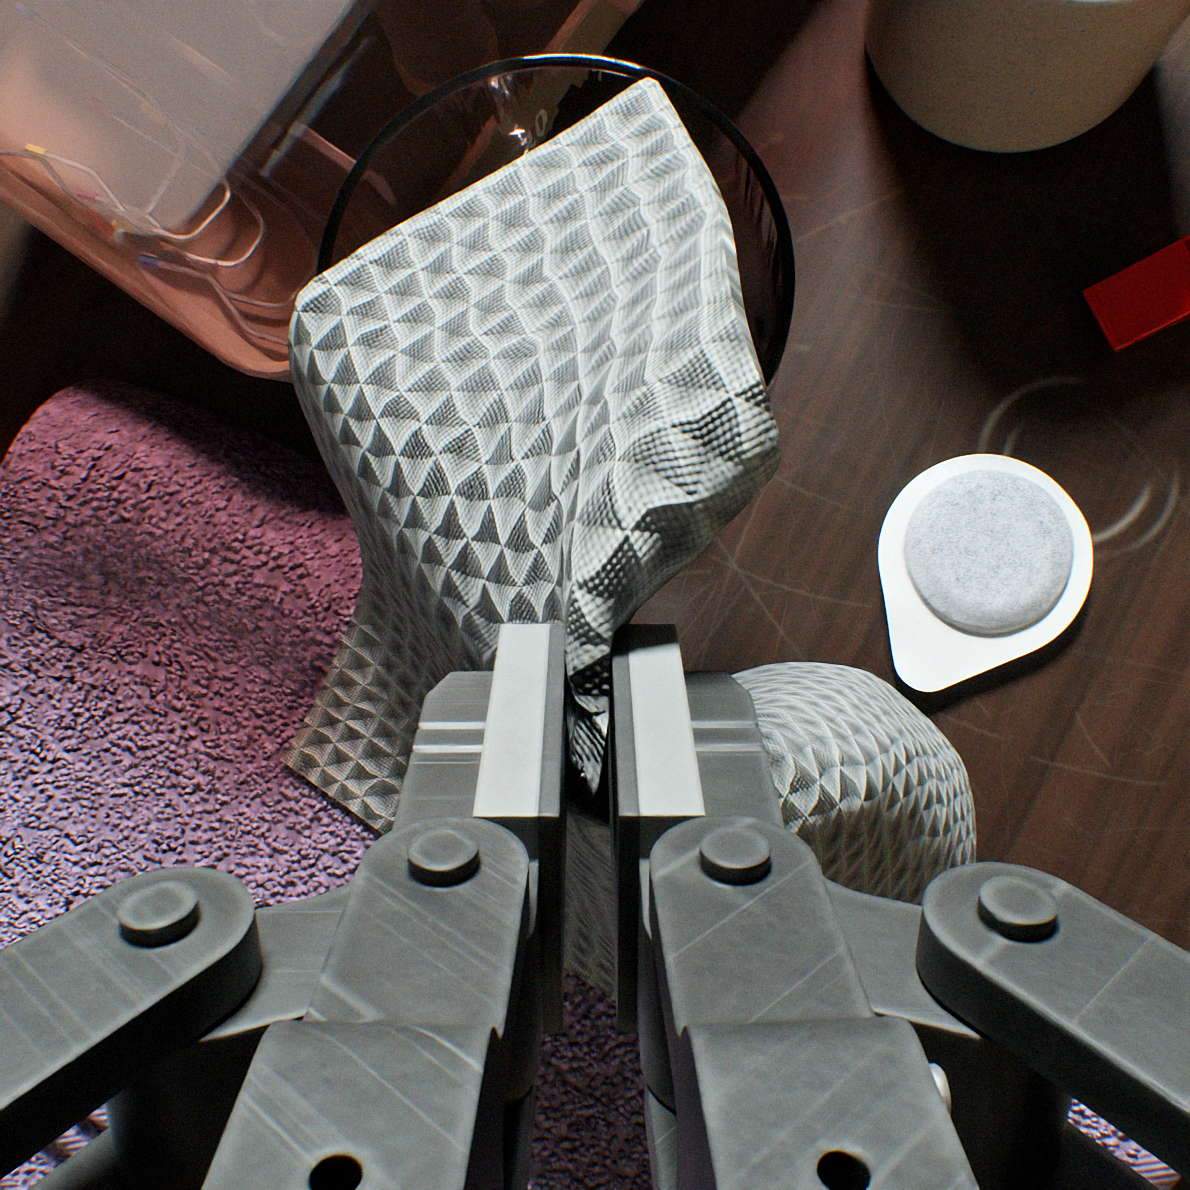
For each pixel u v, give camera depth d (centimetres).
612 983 28.8
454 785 10.4
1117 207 33.6
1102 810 32.0
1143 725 32.2
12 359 35.8
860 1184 5.8
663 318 12.9
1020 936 7.8
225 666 31.3
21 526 30.8
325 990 7.4
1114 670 32.4
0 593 31.8
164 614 31.5
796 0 35.0
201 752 31.3
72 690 31.7
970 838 26.6
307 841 30.8
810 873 8.5
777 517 33.5
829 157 34.4
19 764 31.6
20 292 36.0
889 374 33.7
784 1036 6.4
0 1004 7.3
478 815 9.3
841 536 33.3
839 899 9.0
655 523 11.4
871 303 33.9
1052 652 32.5
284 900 30.8
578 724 11.9
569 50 29.6
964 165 34.1
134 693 31.6
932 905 8.2
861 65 34.6
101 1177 8.5
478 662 16.3
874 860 20.4
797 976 7.5
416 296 18.0
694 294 12.6
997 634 32.2
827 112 34.6
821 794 17.4
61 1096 6.9
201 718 31.4
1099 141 33.8
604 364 13.8
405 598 19.1
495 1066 6.8
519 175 18.1
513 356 16.1
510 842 8.8
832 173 34.4
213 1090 7.9
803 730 18.4
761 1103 6.0
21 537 30.9
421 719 11.4
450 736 11.1
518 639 12.0
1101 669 32.4
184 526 30.5
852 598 33.1
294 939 8.6
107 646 31.7
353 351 18.3
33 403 35.6
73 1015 7.2
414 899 8.2
